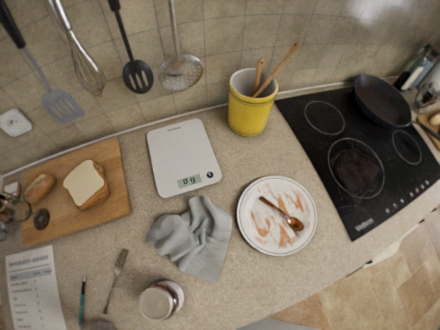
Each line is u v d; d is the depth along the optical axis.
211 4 0.367
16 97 0.348
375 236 0.479
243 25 0.436
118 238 0.465
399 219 0.500
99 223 0.464
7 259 0.398
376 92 0.742
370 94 0.731
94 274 0.418
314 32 0.504
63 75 0.373
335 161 0.579
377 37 0.570
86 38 0.330
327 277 0.434
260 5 0.398
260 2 0.391
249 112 0.512
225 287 0.425
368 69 0.729
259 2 0.390
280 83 0.664
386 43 0.607
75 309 0.371
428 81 0.743
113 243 0.458
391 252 0.606
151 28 0.372
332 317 1.087
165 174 0.530
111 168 0.528
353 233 0.479
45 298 0.370
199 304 0.405
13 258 0.403
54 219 0.452
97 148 0.557
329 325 1.062
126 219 0.488
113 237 0.465
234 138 0.610
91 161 0.493
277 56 0.554
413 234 1.337
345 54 0.617
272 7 0.409
